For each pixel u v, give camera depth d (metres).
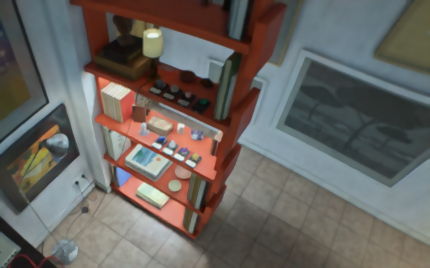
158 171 2.239
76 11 1.424
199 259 2.468
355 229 2.493
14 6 1.248
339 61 1.838
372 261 2.309
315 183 2.805
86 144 2.412
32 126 1.849
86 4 1.302
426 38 1.437
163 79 1.585
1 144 1.707
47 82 1.753
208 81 1.506
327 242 2.451
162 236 2.607
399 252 2.328
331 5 1.632
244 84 1.206
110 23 1.682
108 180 2.773
